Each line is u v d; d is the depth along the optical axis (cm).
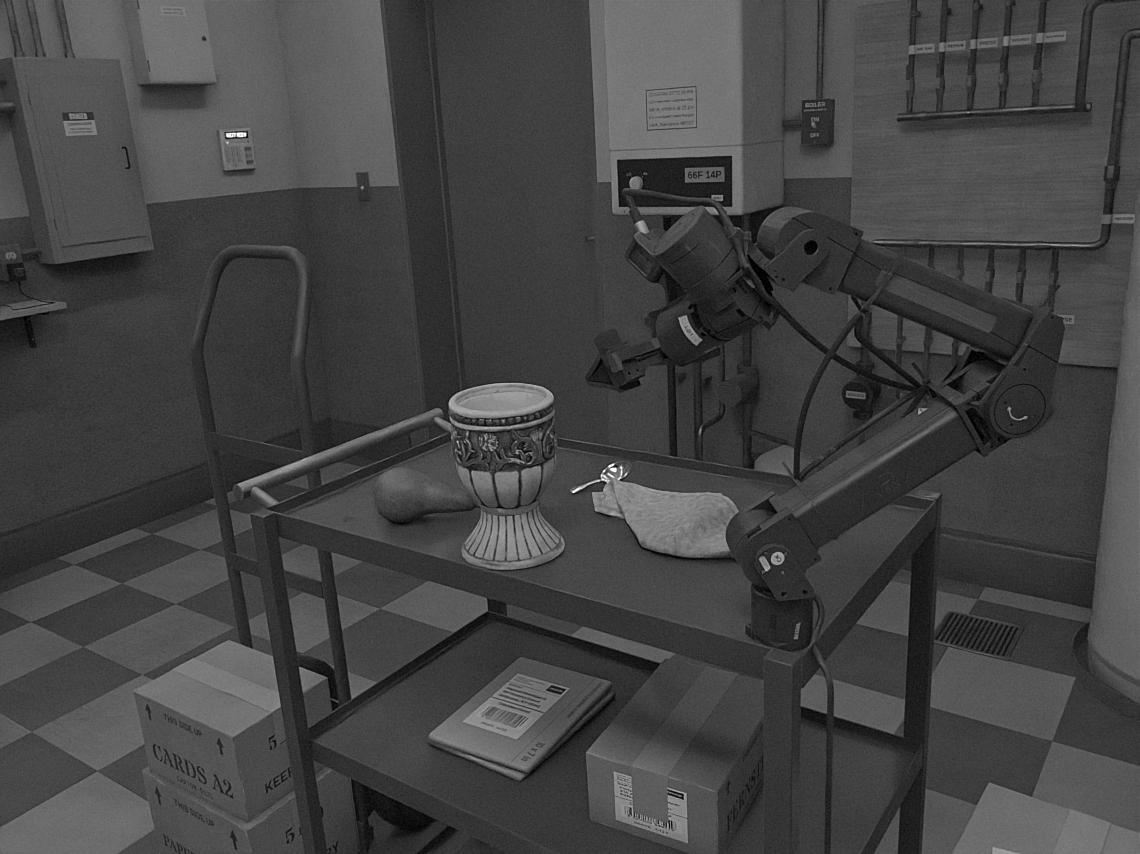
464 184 402.1
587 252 375.8
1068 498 273.7
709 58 268.4
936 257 275.2
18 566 342.9
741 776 124.9
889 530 122.8
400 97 380.6
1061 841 127.8
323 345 442.0
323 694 187.1
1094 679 235.0
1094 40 239.9
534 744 141.2
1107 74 240.2
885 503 93.0
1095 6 230.4
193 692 185.0
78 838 208.4
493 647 173.1
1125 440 221.5
